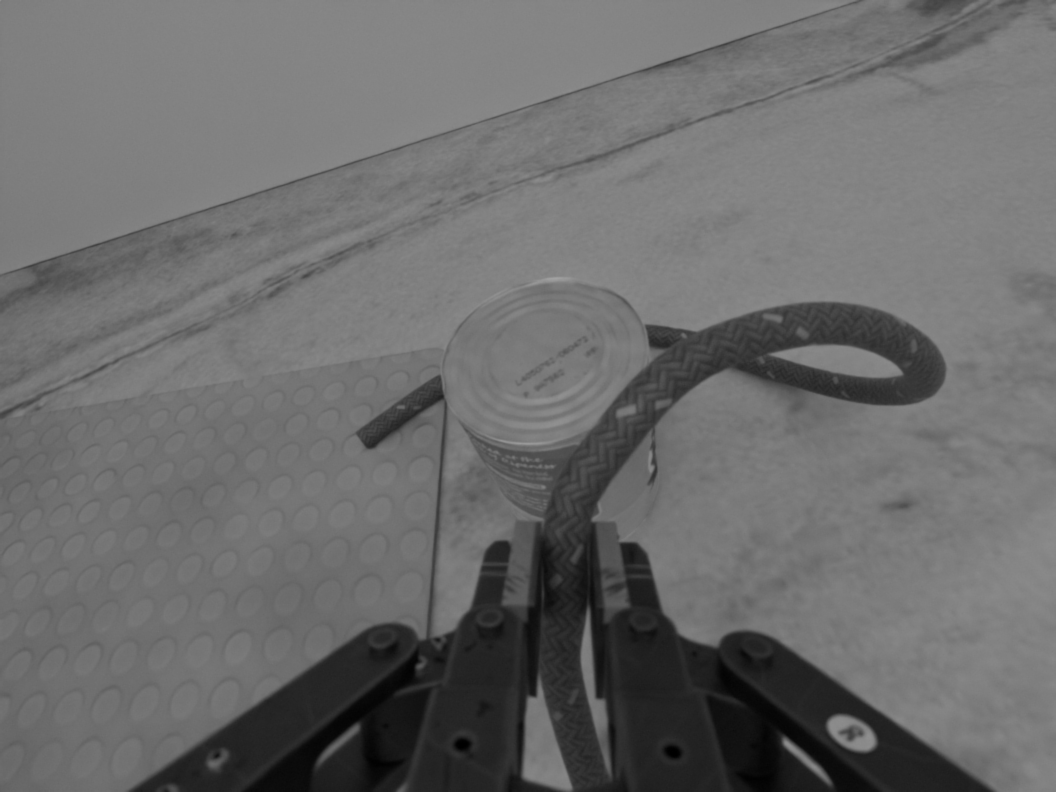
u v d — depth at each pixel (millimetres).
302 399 353
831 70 440
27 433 392
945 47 425
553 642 142
